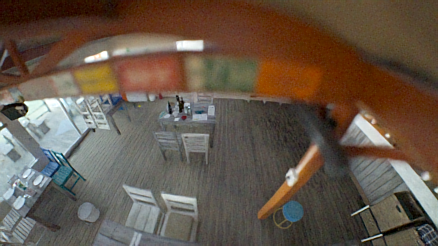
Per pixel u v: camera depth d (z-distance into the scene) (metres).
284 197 1.308
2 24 0.103
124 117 4.185
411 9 0.089
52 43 1.406
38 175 1.548
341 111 0.630
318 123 0.687
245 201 2.191
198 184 2.471
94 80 0.615
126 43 3.932
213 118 2.772
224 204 2.166
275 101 4.866
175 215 1.604
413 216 0.840
